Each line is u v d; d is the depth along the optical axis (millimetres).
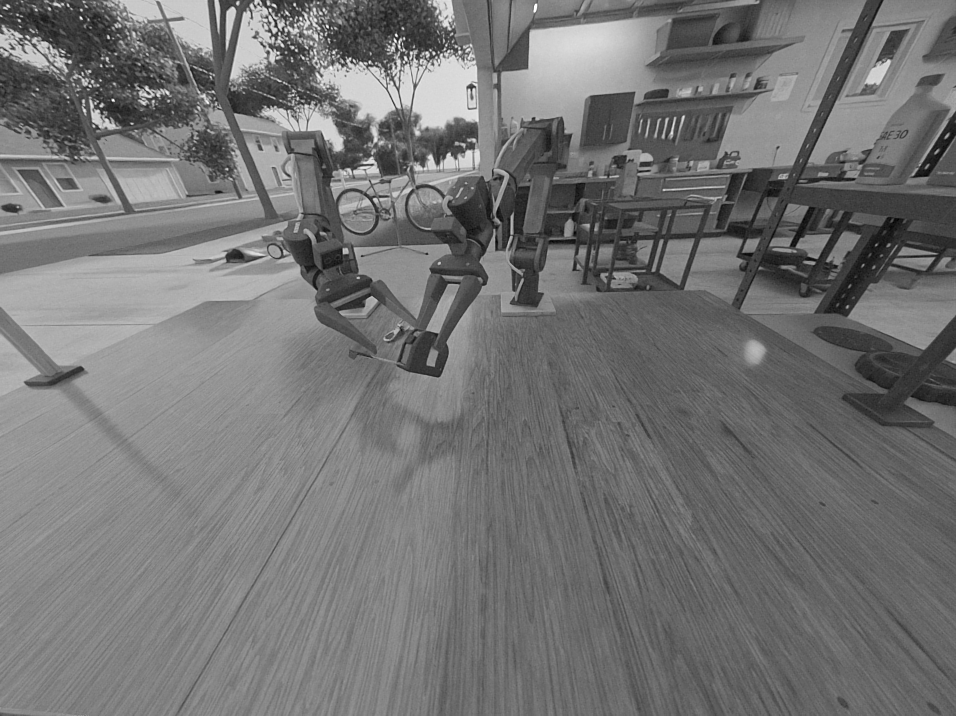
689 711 220
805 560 295
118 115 15057
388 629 267
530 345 666
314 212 618
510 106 4097
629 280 2622
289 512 365
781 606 267
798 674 233
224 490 396
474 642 257
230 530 351
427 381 574
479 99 3521
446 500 367
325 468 416
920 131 735
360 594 290
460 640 258
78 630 280
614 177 3944
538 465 402
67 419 537
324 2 7788
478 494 371
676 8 3081
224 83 7604
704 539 315
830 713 217
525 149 610
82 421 530
